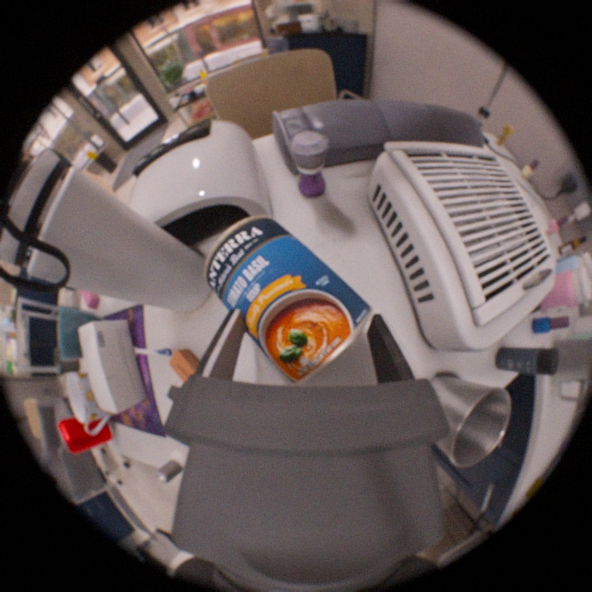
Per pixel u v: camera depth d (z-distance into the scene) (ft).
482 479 0.664
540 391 0.390
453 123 0.541
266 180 0.790
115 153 5.592
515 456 0.404
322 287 0.384
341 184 0.738
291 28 1.039
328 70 1.196
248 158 0.606
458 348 0.400
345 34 1.016
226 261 0.408
